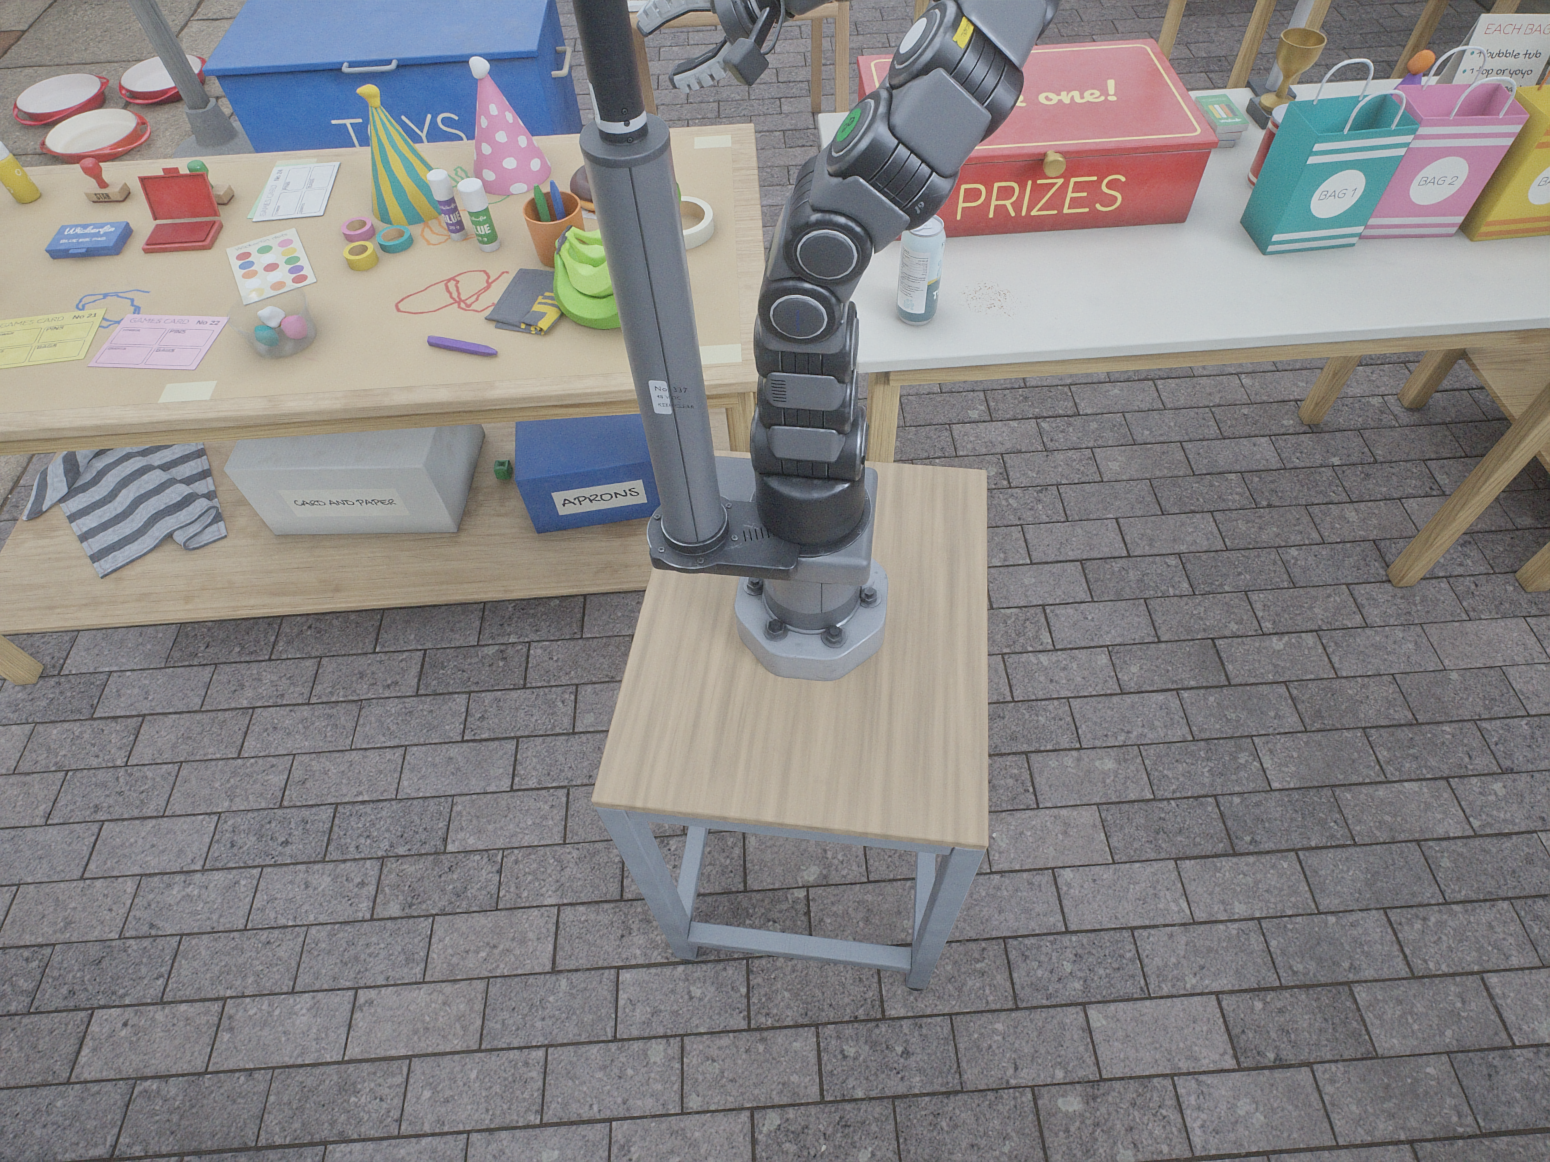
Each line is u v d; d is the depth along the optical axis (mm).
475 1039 1342
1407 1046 1305
